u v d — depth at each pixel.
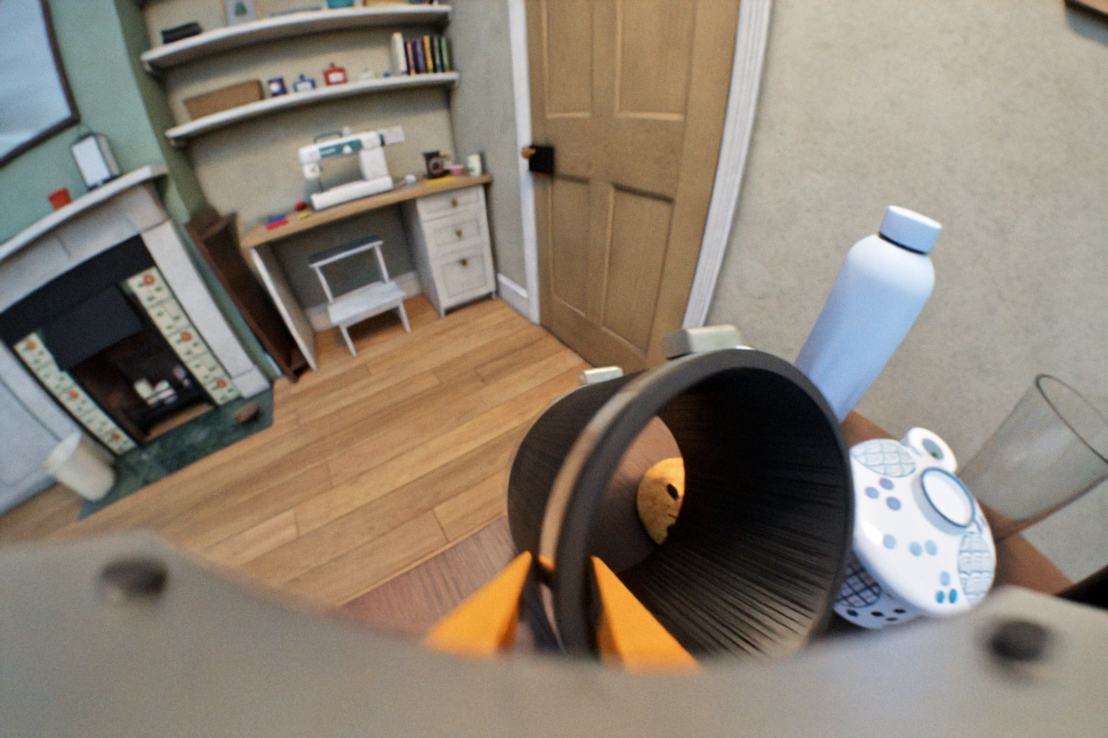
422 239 1.609
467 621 0.053
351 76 1.250
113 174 0.672
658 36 0.606
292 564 0.846
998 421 0.336
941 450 0.163
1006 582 0.126
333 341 1.786
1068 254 0.182
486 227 1.712
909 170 0.356
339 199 1.315
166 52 0.649
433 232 1.562
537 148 1.132
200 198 1.101
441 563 0.213
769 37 0.427
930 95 0.273
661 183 0.813
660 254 0.939
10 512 0.740
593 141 0.935
